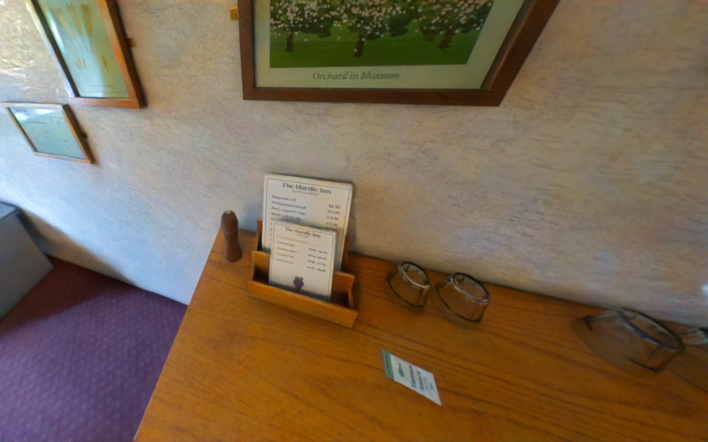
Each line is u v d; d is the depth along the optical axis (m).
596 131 0.317
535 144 0.347
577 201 0.368
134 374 0.947
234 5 0.380
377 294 0.494
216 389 0.375
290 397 0.362
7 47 0.608
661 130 0.296
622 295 0.426
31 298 1.264
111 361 0.991
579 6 0.264
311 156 0.483
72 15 0.476
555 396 0.346
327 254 0.446
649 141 0.305
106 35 0.475
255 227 0.672
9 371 0.981
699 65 0.259
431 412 0.339
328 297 0.453
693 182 0.312
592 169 0.340
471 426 0.325
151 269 1.094
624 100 0.292
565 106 0.314
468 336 0.419
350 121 0.418
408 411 0.341
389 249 0.551
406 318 0.450
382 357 0.399
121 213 0.893
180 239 0.852
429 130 0.383
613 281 0.417
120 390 0.906
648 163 0.316
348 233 0.567
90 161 0.733
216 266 0.578
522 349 0.398
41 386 0.931
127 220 0.909
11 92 0.708
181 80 0.487
